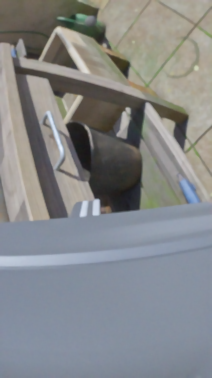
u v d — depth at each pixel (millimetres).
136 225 68
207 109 975
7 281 51
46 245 62
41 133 468
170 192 794
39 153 433
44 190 390
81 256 57
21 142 373
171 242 58
